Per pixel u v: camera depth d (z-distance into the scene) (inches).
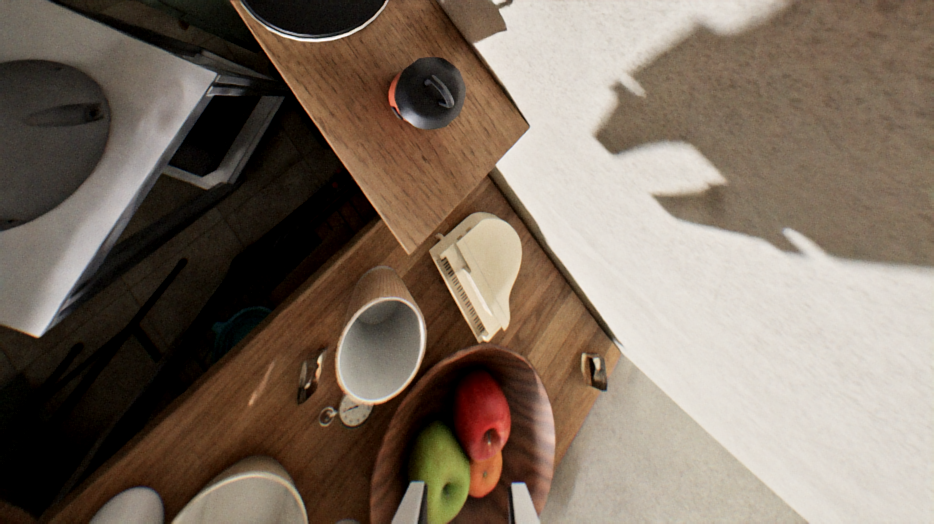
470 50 10.94
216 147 36.89
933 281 3.52
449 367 16.48
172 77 20.27
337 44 9.59
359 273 17.60
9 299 15.10
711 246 6.61
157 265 38.83
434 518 13.01
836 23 3.03
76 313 35.17
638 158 6.94
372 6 9.89
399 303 17.56
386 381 13.81
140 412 20.00
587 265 15.24
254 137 41.60
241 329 26.28
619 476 15.96
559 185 11.93
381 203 8.72
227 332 25.67
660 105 5.53
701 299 8.23
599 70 6.32
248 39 40.29
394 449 14.48
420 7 10.81
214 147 36.83
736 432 12.05
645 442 16.52
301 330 16.04
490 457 14.62
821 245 4.49
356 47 9.74
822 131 3.66
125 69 19.57
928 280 3.56
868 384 5.18
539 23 7.05
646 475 15.41
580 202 11.21
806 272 4.97
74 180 16.81
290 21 8.99
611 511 15.02
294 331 15.94
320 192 42.98
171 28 46.89
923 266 3.53
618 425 17.83
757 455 11.66
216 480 12.07
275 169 46.02
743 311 6.99
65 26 19.17
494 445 14.82
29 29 18.54
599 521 14.95
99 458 16.75
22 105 14.79
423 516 5.06
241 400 14.51
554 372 19.20
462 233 17.41
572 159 9.70
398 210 8.80
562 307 20.51
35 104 15.32
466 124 10.14
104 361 26.46
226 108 38.35
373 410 15.62
